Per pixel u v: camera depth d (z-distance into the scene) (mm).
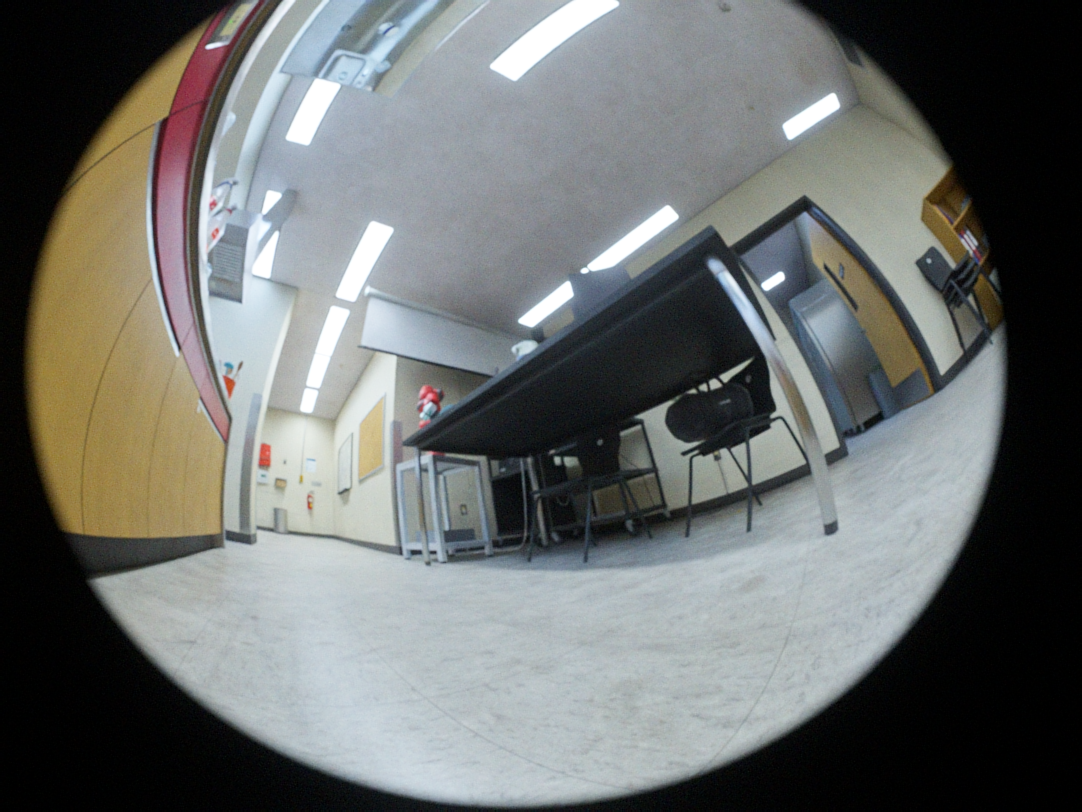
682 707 89
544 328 4097
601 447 1916
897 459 426
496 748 71
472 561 1719
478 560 1758
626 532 2177
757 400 1267
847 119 888
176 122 125
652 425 2608
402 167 1958
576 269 3258
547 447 2390
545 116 1714
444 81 1355
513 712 139
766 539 573
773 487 1611
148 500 316
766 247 3009
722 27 658
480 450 2263
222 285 1508
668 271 830
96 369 161
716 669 134
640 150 1991
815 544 343
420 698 160
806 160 1540
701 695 97
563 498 2681
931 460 201
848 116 851
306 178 1790
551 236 2823
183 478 599
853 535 257
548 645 334
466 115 1647
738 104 1384
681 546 961
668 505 2244
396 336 2900
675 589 483
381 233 2502
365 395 4042
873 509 286
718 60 1017
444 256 2878
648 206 2543
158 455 425
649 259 3029
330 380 4605
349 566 1310
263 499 4185
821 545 319
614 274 1265
